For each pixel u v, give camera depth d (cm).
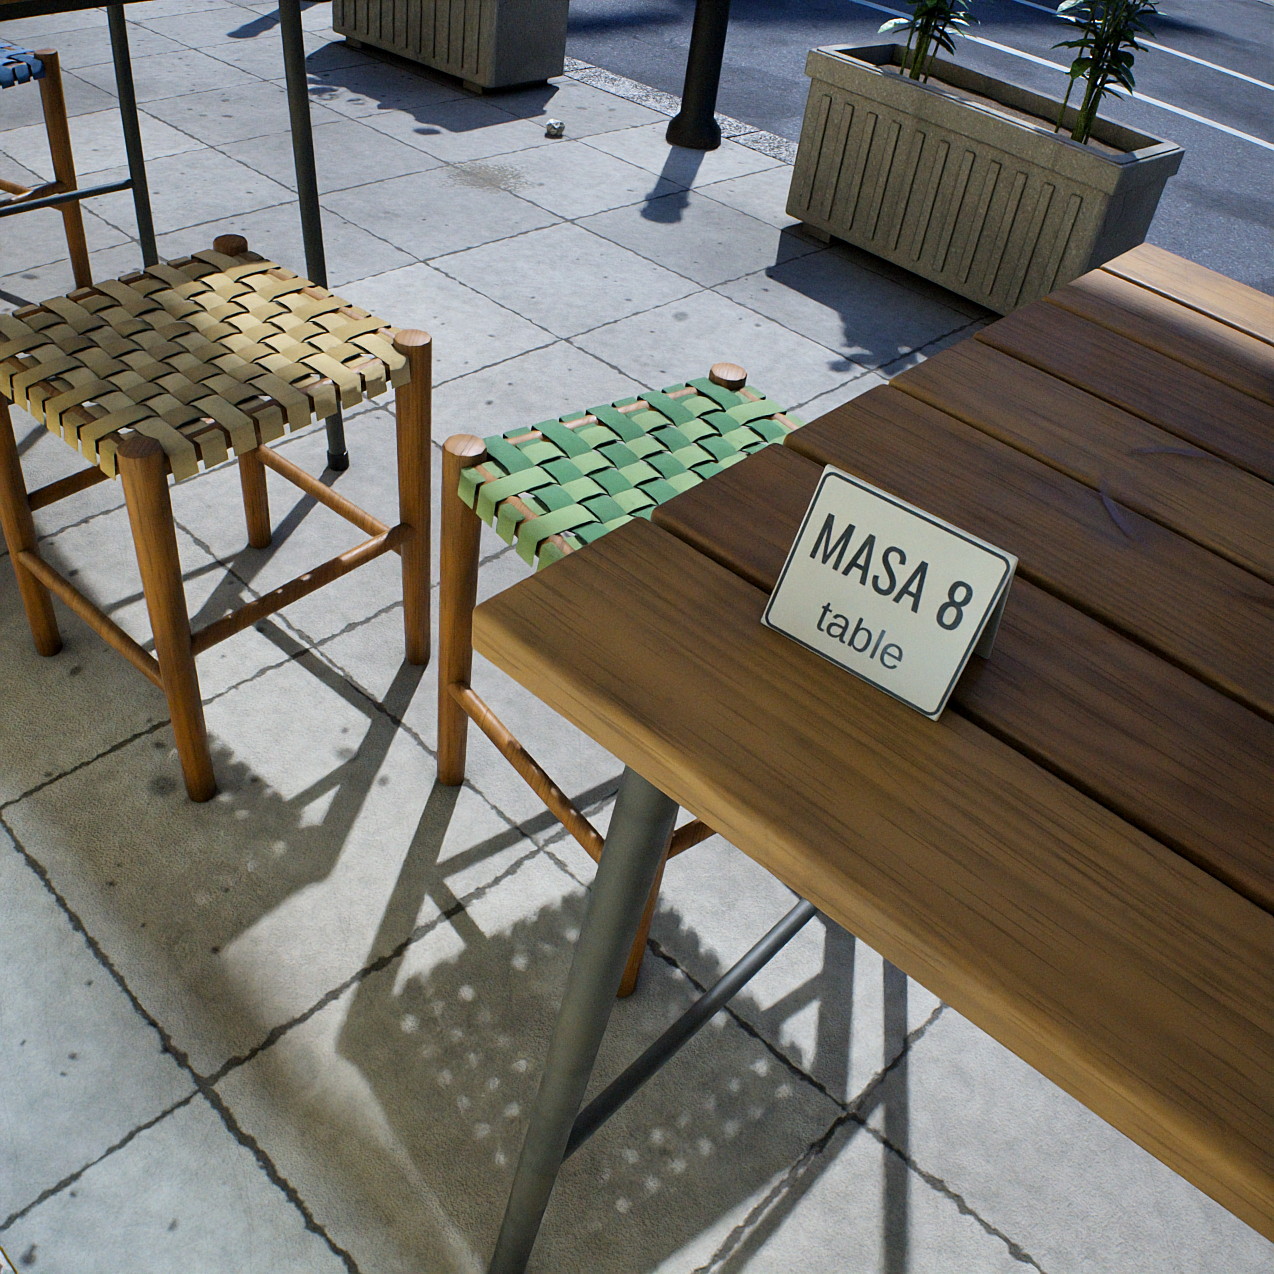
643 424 104.6
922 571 36.8
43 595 125.5
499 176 261.4
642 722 35.9
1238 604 44.8
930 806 34.7
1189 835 35.0
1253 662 42.1
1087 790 36.5
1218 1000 30.4
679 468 100.6
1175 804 36.0
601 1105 72.2
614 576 41.2
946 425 52.6
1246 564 47.4
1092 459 52.1
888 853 33.1
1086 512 48.5
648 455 101.9
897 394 54.2
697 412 107.4
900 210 234.6
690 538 44.0
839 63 229.3
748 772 34.8
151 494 92.9
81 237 192.3
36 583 123.9
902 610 37.3
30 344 103.3
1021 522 47.2
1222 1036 29.5
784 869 33.8
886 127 229.1
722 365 113.2
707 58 280.7
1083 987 30.3
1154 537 47.7
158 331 108.9
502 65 302.2
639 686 37.1
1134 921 32.2
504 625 38.5
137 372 102.5
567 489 95.6
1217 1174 27.3
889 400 53.7
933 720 37.5
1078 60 204.5
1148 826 35.5
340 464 164.8
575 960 53.6
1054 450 52.2
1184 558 46.8
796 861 33.3
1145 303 67.8
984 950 30.9
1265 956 31.7
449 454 96.2
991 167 216.2
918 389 55.0
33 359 102.3
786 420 108.5
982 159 217.4
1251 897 33.9
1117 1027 29.4
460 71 307.2
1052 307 65.0
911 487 48.1
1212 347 64.2
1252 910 32.9
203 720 112.3
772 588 42.2
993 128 212.2
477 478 95.3
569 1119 62.8
